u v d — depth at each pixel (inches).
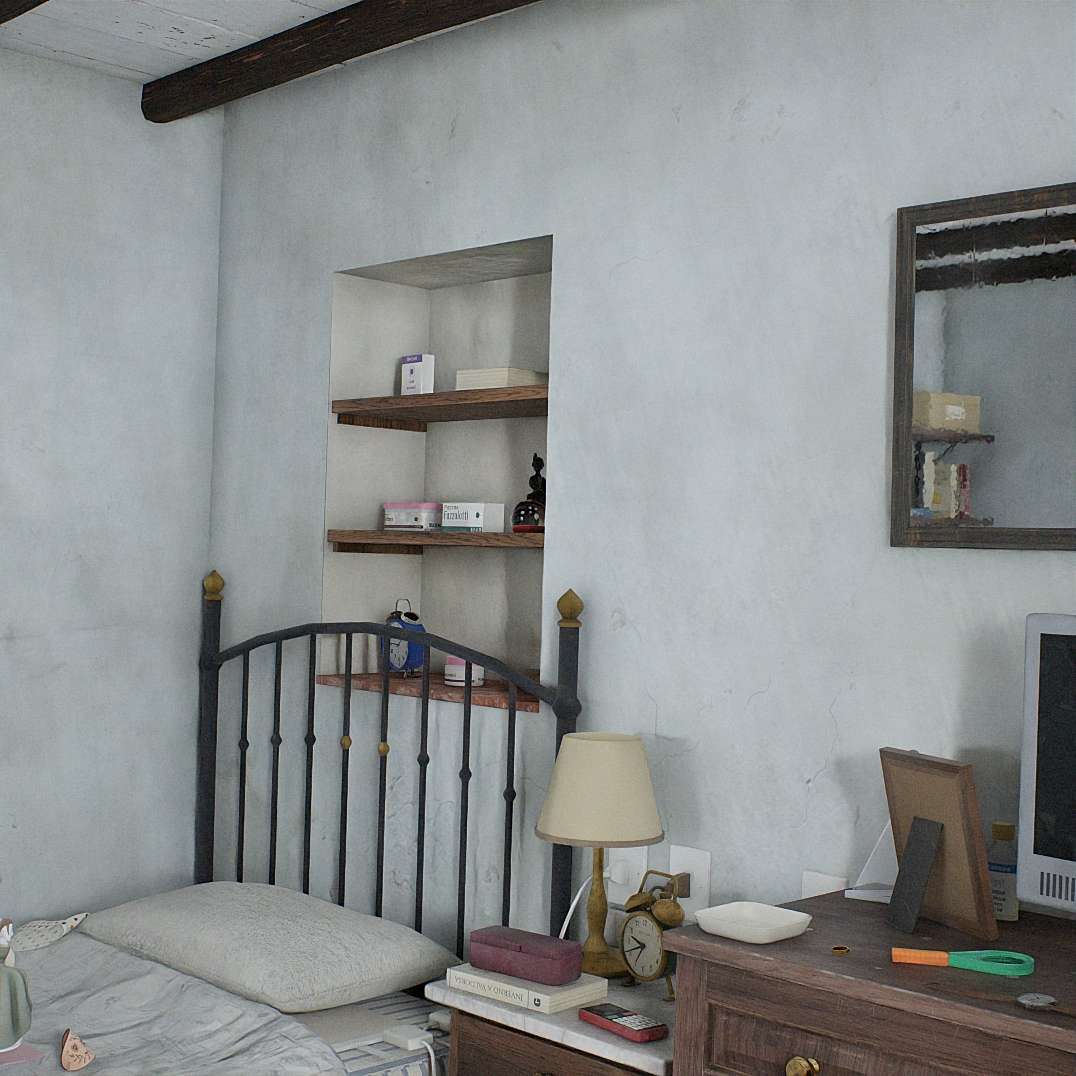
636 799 89.16
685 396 94.88
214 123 130.50
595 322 100.27
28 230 118.90
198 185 129.49
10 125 117.67
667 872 94.84
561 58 103.16
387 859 113.46
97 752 123.74
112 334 124.08
